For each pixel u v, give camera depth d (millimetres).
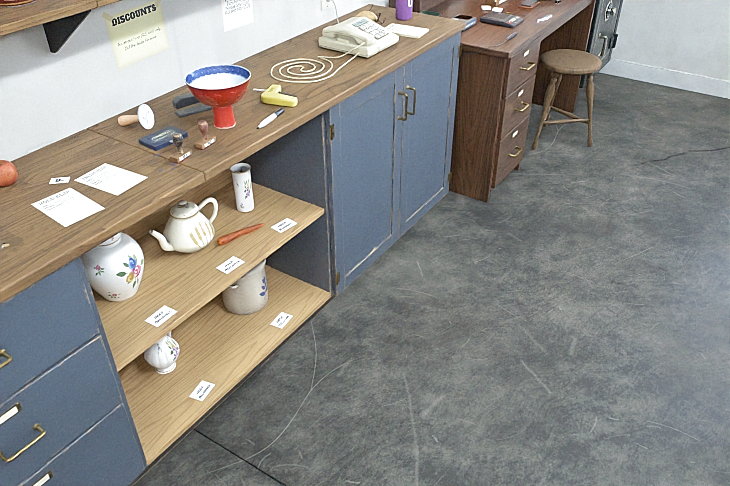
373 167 2438
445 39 2558
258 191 2378
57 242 1415
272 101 1989
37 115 1741
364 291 2683
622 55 4495
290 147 2229
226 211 2271
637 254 2882
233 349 2261
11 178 1594
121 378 2154
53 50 1702
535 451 2049
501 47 2819
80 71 1805
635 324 2518
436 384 2274
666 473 1983
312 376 2306
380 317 2555
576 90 3992
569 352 2398
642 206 3200
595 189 3332
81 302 1480
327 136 2125
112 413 1680
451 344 2433
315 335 2474
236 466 2008
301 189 2304
